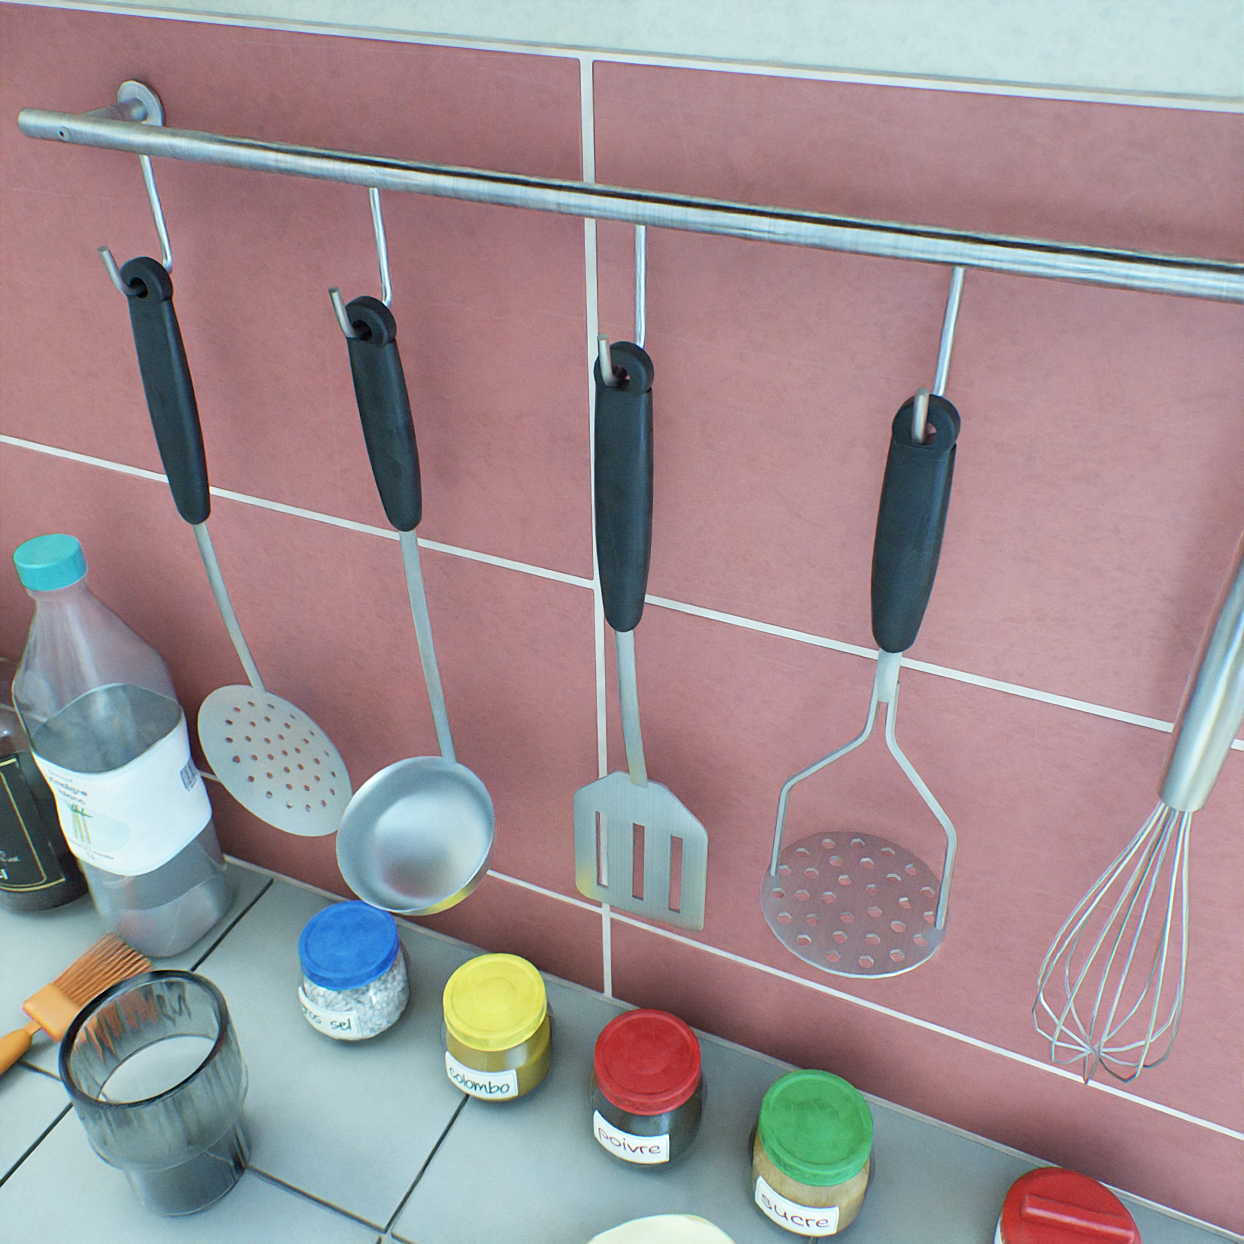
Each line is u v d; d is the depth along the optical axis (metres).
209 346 0.594
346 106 0.490
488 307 0.514
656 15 0.430
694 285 0.469
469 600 0.616
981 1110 0.669
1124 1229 0.589
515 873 0.728
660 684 0.593
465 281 0.512
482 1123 0.693
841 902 0.542
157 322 0.512
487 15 0.456
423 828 0.651
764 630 0.549
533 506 0.564
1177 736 0.421
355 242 0.524
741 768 0.602
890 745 0.482
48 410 0.671
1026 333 0.427
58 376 0.652
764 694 0.569
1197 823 0.510
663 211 0.409
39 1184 0.667
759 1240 0.638
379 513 0.609
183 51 0.508
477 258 0.503
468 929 0.782
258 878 0.843
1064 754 0.518
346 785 0.664
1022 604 0.487
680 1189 0.661
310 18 0.486
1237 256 0.387
